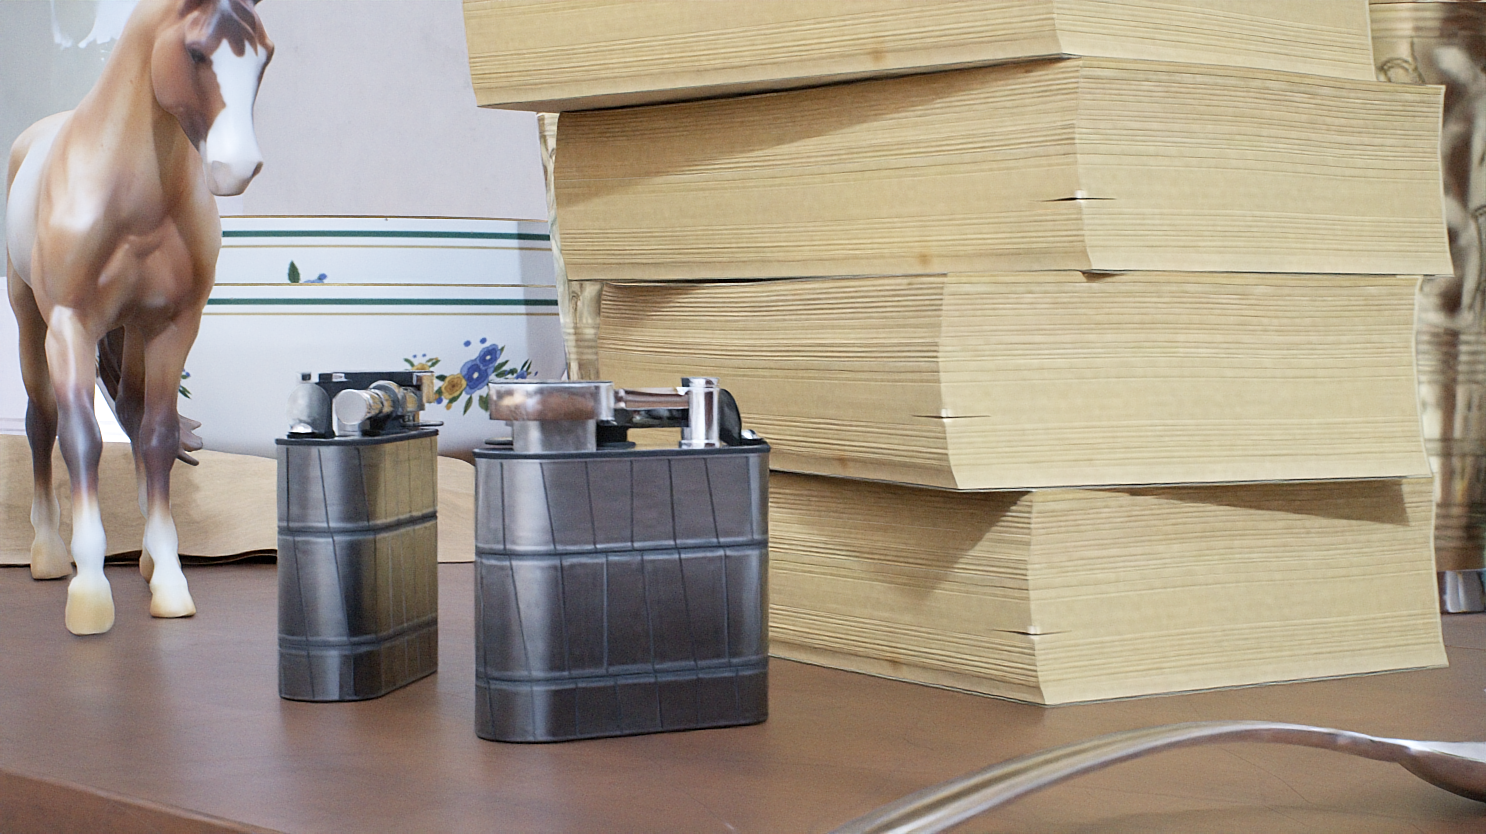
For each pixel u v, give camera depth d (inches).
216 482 32.42
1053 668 19.75
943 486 19.68
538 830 15.00
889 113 21.41
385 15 112.17
